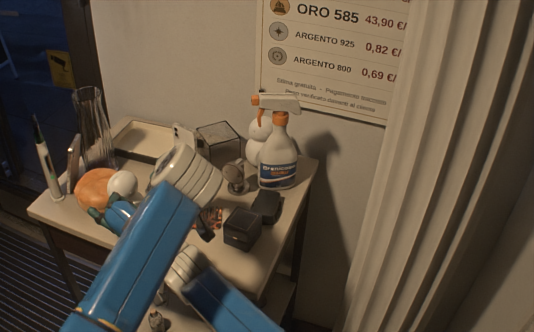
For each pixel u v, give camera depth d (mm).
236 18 946
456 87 535
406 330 865
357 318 908
